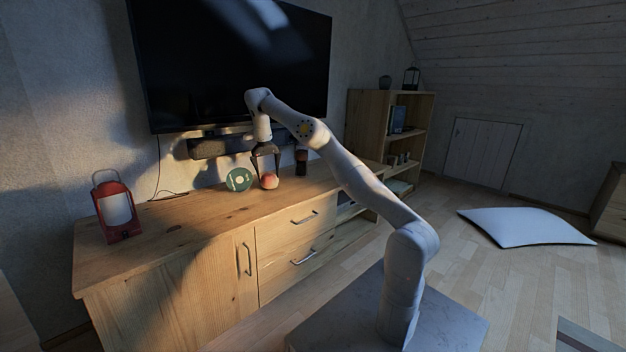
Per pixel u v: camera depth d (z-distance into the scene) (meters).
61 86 0.726
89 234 0.736
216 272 0.804
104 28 0.756
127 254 0.658
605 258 1.486
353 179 0.605
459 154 2.602
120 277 0.593
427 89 2.524
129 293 0.628
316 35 1.256
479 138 2.432
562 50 1.508
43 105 0.711
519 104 2.097
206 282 0.788
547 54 1.581
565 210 2.059
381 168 1.435
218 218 0.851
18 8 0.628
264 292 1.003
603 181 1.864
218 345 0.927
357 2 1.497
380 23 1.712
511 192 2.330
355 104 1.641
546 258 1.475
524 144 2.170
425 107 1.977
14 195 0.720
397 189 2.067
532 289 1.237
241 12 0.963
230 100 1.035
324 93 1.416
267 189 1.098
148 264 0.632
